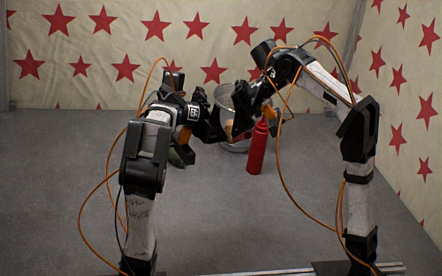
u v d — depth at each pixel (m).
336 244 1.796
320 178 2.088
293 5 2.243
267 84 1.559
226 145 2.143
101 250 1.613
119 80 2.208
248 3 2.193
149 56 2.193
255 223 1.818
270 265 1.671
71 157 1.953
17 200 1.730
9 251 1.555
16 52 2.060
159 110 1.336
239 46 2.267
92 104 2.227
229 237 1.743
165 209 1.805
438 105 1.864
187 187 1.917
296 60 1.482
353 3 2.304
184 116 1.498
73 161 1.936
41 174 1.851
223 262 1.650
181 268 1.604
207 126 1.521
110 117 2.207
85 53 2.125
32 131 2.045
